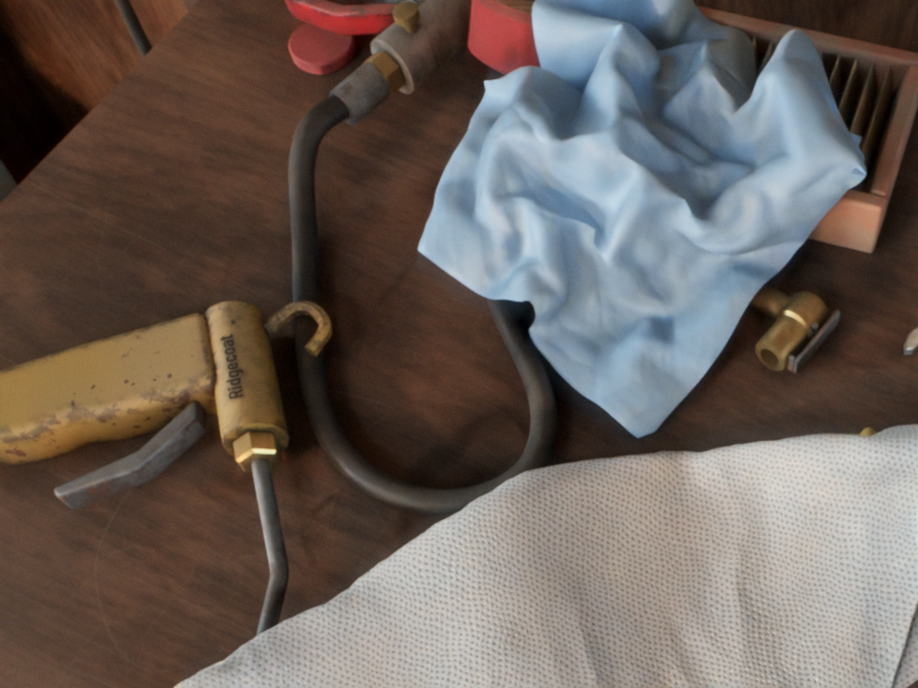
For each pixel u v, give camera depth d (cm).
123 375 42.6
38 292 47.1
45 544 42.5
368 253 47.8
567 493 41.4
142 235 48.3
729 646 40.5
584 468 42.1
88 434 43.1
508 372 45.5
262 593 41.7
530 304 46.8
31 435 42.0
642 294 44.7
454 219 43.7
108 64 108.9
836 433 44.3
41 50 113.0
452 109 51.0
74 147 50.2
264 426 42.1
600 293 45.3
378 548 42.4
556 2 45.9
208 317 43.7
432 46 48.9
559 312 44.9
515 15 45.9
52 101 121.1
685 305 45.5
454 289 47.1
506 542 40.2
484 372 45.5
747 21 49.3
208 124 50.7
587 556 41.1
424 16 48.6
